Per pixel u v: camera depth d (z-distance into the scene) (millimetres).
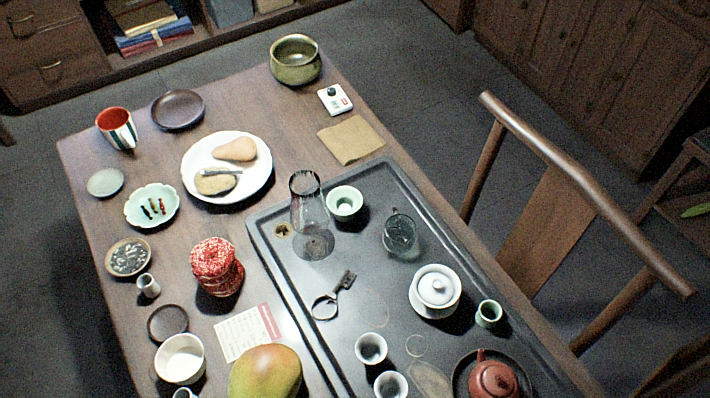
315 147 1383
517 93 2524
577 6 2042
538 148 996
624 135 2116
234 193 1284
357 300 1086
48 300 1911
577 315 1864
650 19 1793
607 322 1003
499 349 1023
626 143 2124
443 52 2703
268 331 1089
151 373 1040
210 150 1353
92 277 1964
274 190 1302
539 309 1878
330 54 2700
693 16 1627
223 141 1361
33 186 2215
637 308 1878
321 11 2914
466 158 2289
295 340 1078
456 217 1251
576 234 1012
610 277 1950
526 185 2201
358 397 972
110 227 1241
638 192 2176
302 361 1052
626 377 1736
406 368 1003
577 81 2216
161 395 1016
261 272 1169
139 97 2525
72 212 2136
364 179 1270
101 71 2477
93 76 2474
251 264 1181
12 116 2456
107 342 1817
